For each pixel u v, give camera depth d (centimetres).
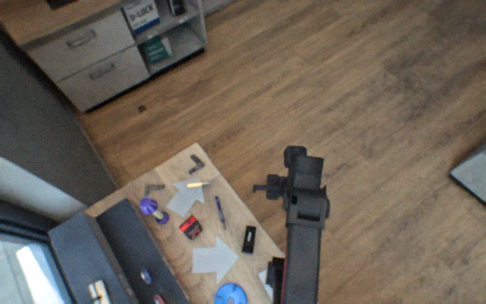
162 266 80.9
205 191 97.3
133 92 196.6
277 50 210.5
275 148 176.4
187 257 88.4
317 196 50.4
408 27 217.5
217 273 86.2
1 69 105.6
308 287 45.8
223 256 88.2
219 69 204.0
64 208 88.2
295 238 48.4
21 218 72.9
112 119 187.5
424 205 159.7
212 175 99.7
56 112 143.4
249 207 160.8
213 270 86.6
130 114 189.0
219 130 182.6
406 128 180.6
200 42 201.5
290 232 49.0
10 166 65.1
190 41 202.1
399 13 224.1
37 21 137.5
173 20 174.9
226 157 174.3
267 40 214.9
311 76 199.7
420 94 191.3
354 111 186.7
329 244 151.7
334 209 159.5
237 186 166.2
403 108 186.9
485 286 142.8
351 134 179.5
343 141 177.5
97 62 161.0
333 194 163.2
